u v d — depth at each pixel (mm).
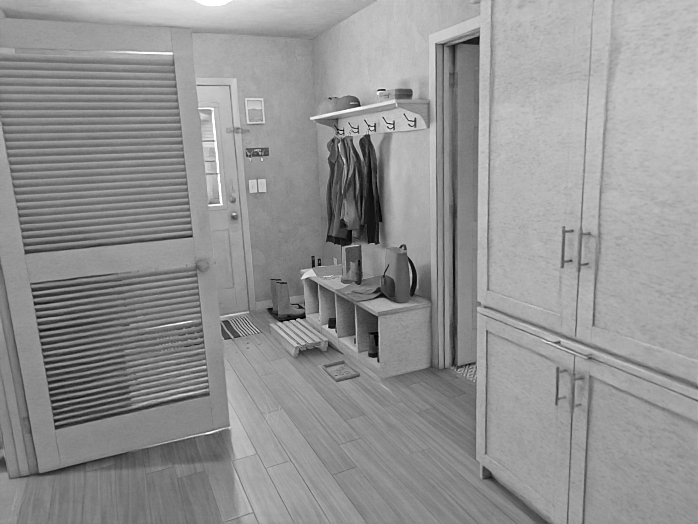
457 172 3191
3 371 2365
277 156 4721
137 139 2390
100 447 2561
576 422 1739
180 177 2509
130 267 2470
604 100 1494
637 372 1508
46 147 2273
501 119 1889
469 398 3033
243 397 3169
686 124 1306
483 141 1979
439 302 3349
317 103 4733
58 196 2313
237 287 4769
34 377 2391
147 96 2376
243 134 4558
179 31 2378
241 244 4717
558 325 1756
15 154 2228
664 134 1358
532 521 2036
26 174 2247
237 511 2164
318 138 4816
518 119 1813
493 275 2036
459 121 3127
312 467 2438
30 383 2389
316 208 4968
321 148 4781
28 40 2165
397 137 3545
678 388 1403
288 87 4657
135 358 2561
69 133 2281
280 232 4855
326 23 4134
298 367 3572
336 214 4247
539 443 1924
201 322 2658
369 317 3613
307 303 4514
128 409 2593
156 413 2639
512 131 1846
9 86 2169
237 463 2497
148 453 2618
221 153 4496
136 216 2445
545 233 1766
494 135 1932
